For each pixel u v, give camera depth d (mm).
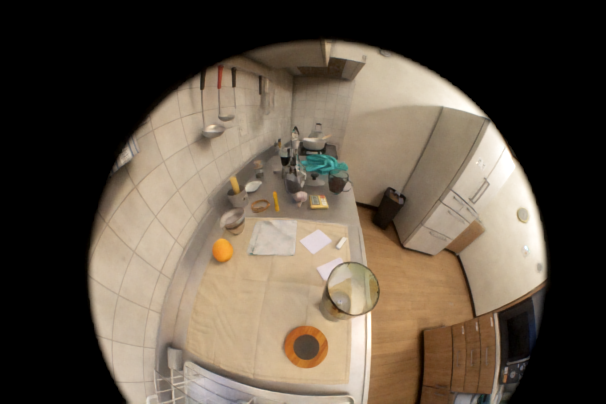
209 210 373
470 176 461
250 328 283
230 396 192
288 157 454
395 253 1565
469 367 389
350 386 244
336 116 797
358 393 235
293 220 438
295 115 796
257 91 226
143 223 119
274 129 635
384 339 1087
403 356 1012
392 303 1258
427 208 1069
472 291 1376
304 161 696
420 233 1291
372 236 1643
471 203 675
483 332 382
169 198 181
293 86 455
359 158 1246
